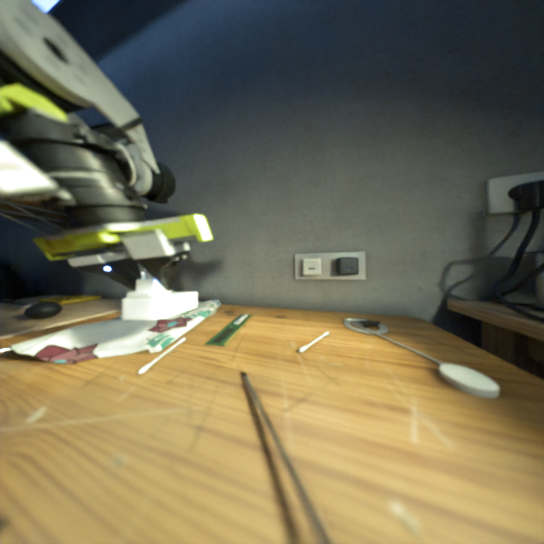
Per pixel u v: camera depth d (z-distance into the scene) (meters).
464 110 0.289
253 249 0.425
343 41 0.347
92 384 0.145
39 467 0.085
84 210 0.129
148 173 0.171
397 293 0.327
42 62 0.098
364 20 0.334
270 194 0.406
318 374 0.153
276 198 0.402
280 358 0.180
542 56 0.259
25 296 0.746
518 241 0.272
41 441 0.098
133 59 0.548
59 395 0.133
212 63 0.451
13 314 0.409
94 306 0.479
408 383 0.139
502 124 0.274
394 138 0.323
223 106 0.443
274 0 0.392
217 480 0.078
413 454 0.087
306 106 0.374
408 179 0.317
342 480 0.078
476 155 0.286
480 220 0.286
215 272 0.464
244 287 0.435
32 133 0.105
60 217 0.629
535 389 0.130
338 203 0.358
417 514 0.067
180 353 0.195
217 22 0.443
